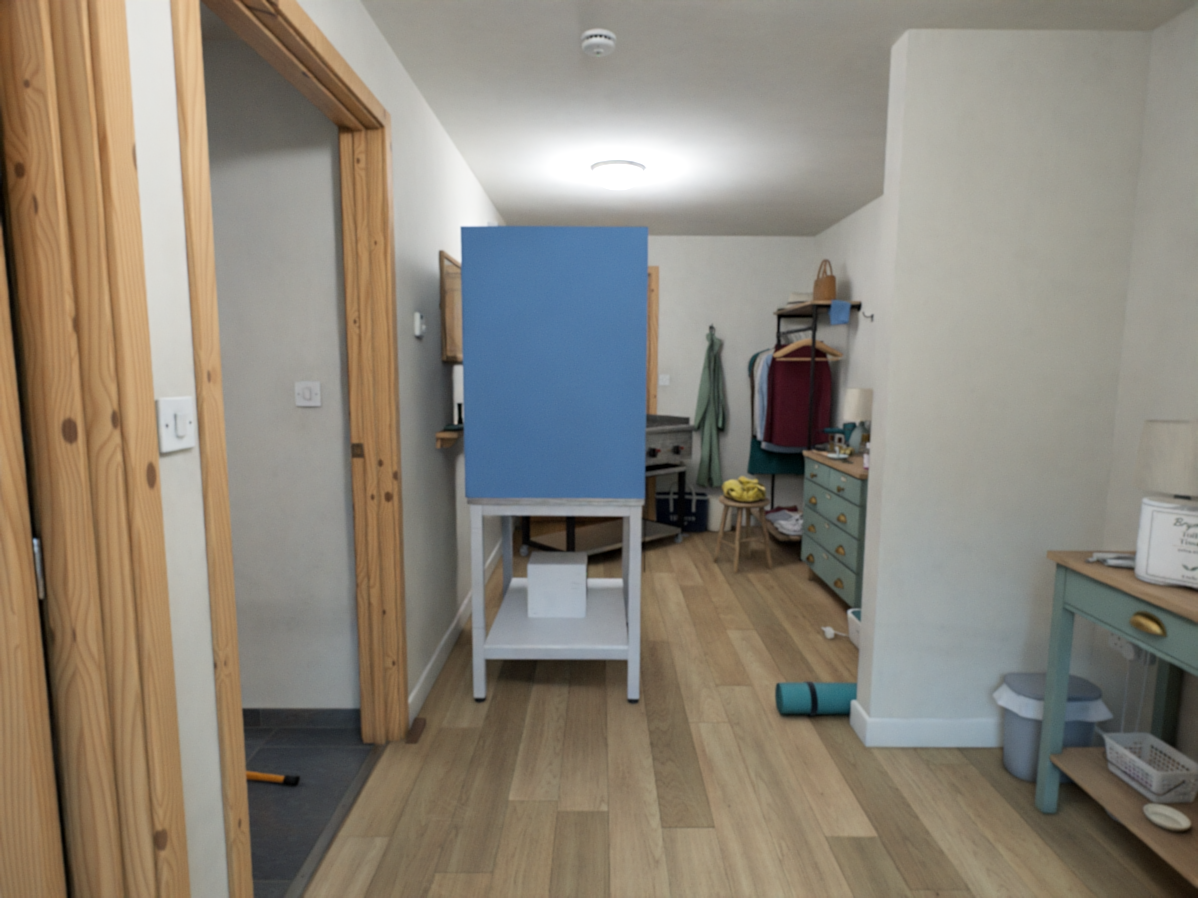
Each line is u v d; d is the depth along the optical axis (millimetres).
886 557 2261
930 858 1796
